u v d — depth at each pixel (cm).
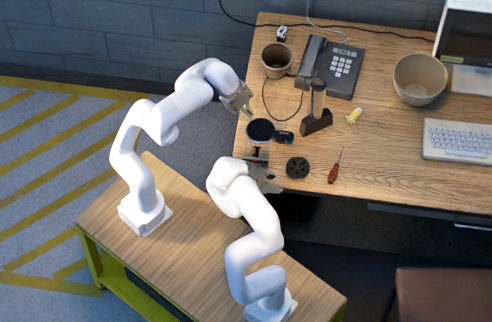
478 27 321.4
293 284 326.9
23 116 427.4
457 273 338.0
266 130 335.6
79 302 385.9
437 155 329.1
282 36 349.4
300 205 386.1
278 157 331.4
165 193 343.5
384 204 325.4
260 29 357.2
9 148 419.7
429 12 358.5
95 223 337.9
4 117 427.2
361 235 399.6
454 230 400.6
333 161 330.6
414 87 344.3
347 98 340.6
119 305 385.3
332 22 358.6
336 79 341.1
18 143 420.9
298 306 323.2
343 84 340.1
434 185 326.1
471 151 329.5
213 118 426.7
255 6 370.6
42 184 411.2
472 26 321.5
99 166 415.3
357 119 338.6
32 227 401.6
